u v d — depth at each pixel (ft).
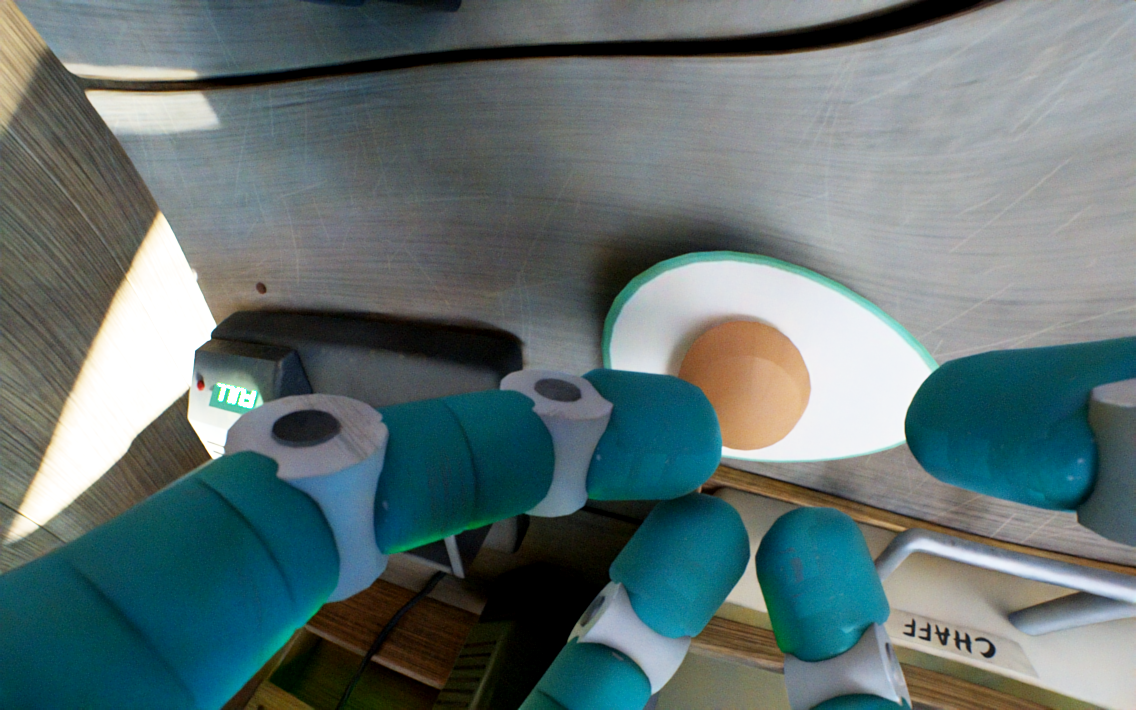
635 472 0.219
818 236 0.379
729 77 0.318
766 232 0.399
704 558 0.240
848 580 0.203
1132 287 0.329
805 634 0.210
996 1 0.269
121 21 0.466
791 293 0.349
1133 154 0.291
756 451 0.483
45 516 0.765
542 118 0.398
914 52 0.281
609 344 0.462
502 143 0.430
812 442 0.444
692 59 0.320
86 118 0.694
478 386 0.569
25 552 0.749
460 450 0.173
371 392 0.649
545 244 0.504
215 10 0.419
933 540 0.404
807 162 0.339
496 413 0.186
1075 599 0.397
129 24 0.464
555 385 0.216
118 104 0.539
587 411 0.202
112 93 0.533
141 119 0.541
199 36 0.442
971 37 0.274
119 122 0.558
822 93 0.304
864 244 0.365
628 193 0.427
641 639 0.242
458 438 0.173
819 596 0.208
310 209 0.566
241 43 0.430
